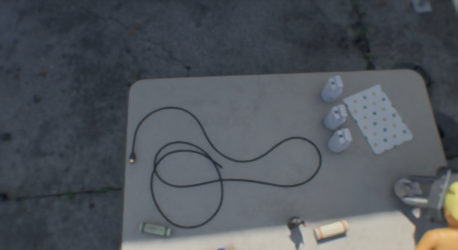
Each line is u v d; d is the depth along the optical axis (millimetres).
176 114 801
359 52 1696
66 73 1648
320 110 806
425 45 1711
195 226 711
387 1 1803
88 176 1478
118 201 1442
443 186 643
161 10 1776
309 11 1778
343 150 773
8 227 1404
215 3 1792
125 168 768
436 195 642
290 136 783
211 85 827
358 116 799
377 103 810
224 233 711
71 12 1769
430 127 792
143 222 717
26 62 1668
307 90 823
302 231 712
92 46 1700
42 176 1477
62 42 1707
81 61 1671
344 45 1709
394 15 1773
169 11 1774
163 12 1771
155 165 755
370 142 777
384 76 837
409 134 784
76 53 1686
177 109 805
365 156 768
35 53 1685
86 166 1493
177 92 820
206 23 1749
